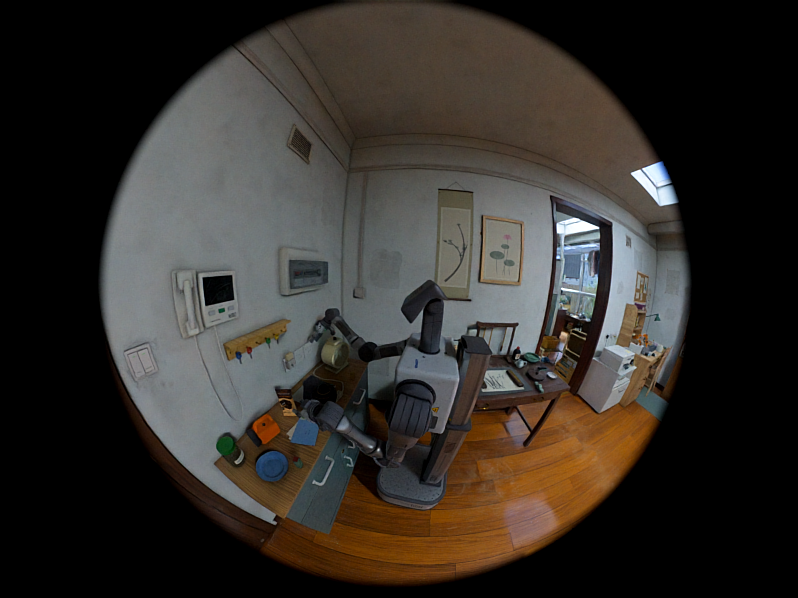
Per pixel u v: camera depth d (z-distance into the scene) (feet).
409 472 2.120
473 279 3.957
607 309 3.202
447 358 1.550
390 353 2.566
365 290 4.416
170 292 0.650
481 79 1.292
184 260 0.778
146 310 0.395
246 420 1.314
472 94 1.734
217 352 1.148
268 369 1.924
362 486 2.128
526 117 1.810
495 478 2.015
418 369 1.364
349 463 2.258
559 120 1.384
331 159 3.024
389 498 1.613
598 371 3.051
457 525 1.076
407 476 2.029
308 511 0.750
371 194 3.995
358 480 2.273
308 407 1.351
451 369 1.354
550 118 1.482
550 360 6.896
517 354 3.701
